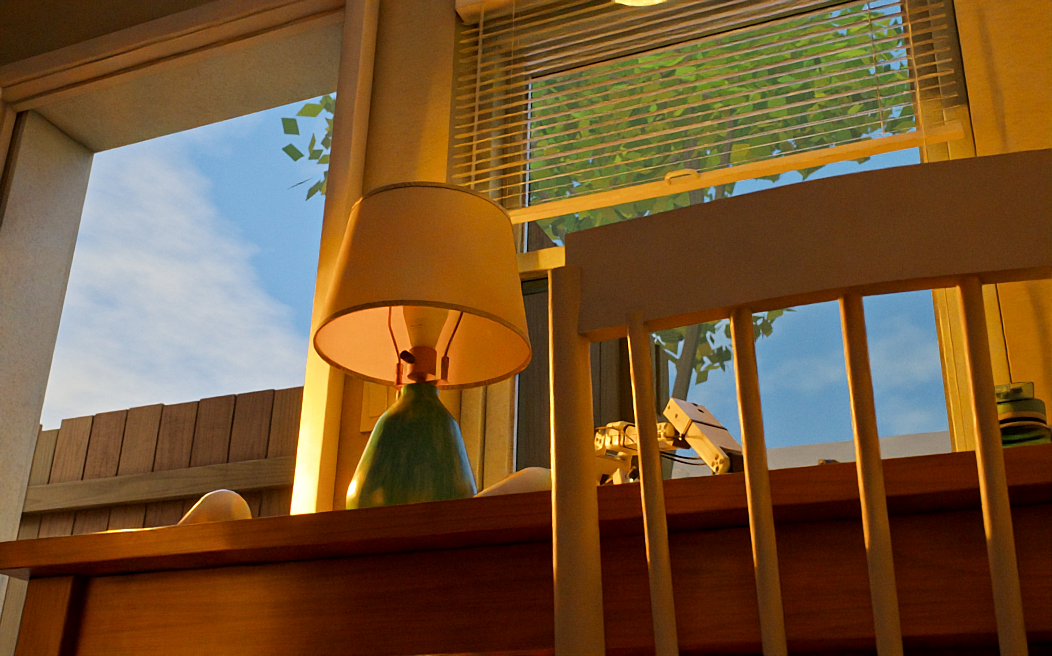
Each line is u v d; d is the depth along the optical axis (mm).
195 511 1131
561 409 748
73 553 1089
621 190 1941
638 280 754
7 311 2573
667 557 705
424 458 1308
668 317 735
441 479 1299
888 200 699
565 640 706
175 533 1048
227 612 1052
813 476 831
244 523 1021
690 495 864
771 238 720
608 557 923
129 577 1113
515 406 2028
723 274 726
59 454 3982
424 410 1353
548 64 2331
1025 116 1709
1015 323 1600
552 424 753
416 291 1321
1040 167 681
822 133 1844
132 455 3844
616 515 882
